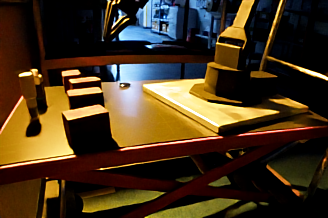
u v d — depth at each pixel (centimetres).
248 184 95.2
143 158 46.8
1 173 35.0
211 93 69.0
